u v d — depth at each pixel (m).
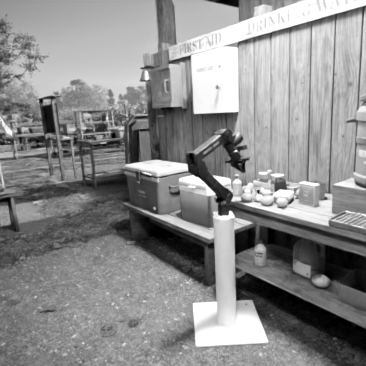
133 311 2.060
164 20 3.655
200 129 2.799
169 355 1.668
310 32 1.868
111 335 1.846
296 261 1.842
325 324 1.836
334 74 1.798
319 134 1.929
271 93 2.153
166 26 3.668
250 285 2.286
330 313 1.930
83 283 2.445
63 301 2.218
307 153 2.014
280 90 2.093
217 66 2.300
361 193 1.448
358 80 1.703
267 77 2.157
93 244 3.187
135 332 1.860
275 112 2.153
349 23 1.691
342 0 1.684
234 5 4.029
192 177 2.546
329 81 1.827
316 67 1.874
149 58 3.820
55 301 2.224
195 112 2.580
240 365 1.577
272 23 2.037
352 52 1.703
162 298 2.187
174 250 2.941
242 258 2.105
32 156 11.449
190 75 2.784
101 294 2.279
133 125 5.430
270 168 2.267
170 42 3.708
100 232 3.464
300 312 1.955
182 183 2.498
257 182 2.134
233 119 2.467
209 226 2.351
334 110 1.832
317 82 1.885
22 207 4.714
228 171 2.608
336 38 1.757
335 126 1.843
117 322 1.959
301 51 1.931
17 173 7.776
